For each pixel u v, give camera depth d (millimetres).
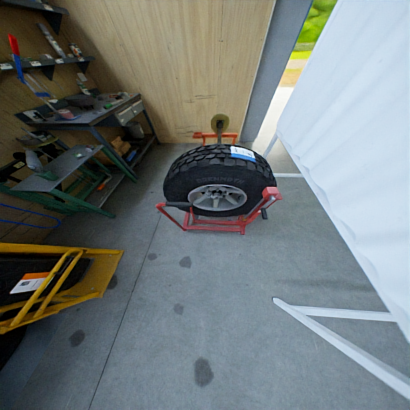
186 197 832
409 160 307
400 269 311
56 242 1278
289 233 1282
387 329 841
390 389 696
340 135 485
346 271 1058
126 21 1233
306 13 1171
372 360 379
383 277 335
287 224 1346
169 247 1220
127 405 683
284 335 834
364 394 688
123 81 1673
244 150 577
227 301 952
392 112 340
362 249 376
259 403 678
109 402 691
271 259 1131
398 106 330
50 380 741
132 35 1311
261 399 686
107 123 1462
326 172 523
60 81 1336
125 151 1882
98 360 785
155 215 1457
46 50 1213
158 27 1254
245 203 867
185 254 1175
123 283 1041
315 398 684
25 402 697
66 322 899
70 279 821
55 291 675
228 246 1213
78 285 1034
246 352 792
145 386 721
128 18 1216
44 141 1064
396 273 316
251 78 1568
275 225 1342
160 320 894
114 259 1156
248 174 549
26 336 826
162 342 827
